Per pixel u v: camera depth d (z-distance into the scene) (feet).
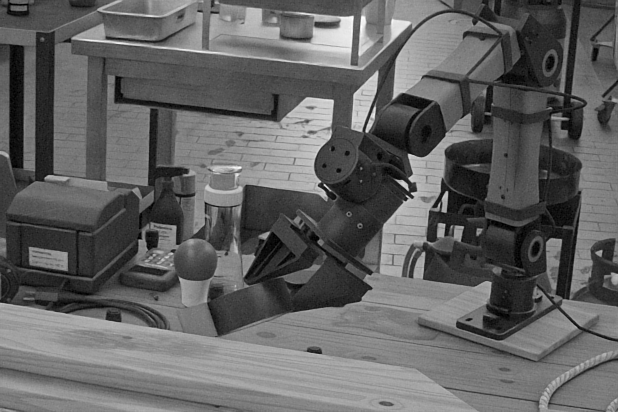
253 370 5.255
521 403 5.952
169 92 11.240
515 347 6.408
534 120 6.304
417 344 6.481
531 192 6.449
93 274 6.738
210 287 6.632
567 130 20.351
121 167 17.397
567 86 19.765
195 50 10.829
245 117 11.144
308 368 5.301
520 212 6.420
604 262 10.698
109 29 11.054
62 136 18.538
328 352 6.342
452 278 10.900
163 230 12.590
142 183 16.839
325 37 11.191
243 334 6.474
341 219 5.671
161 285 6.875
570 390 6.097
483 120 19.697
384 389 5.166
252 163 17.869
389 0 12.123
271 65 10.710
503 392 6.046
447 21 27.703
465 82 5.826
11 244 6.790
